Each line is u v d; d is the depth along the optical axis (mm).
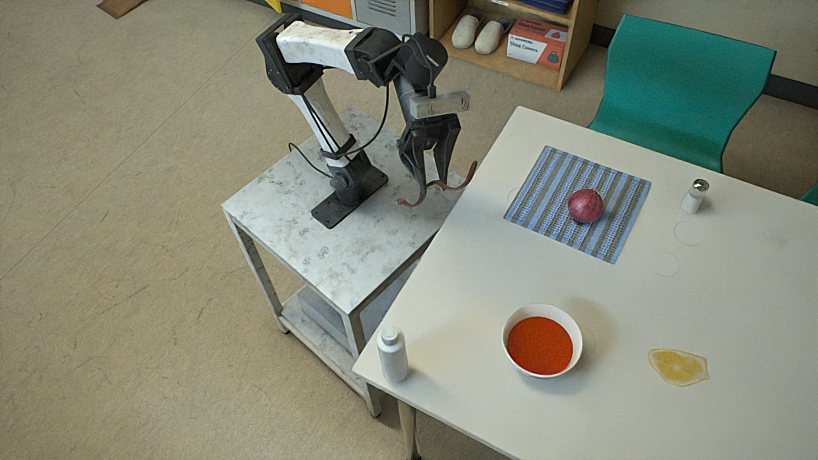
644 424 1109
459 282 1291
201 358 2013
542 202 1395
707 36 1598
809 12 2257
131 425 1897
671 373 1159
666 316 1226
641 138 1836
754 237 1321
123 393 1957
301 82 1213
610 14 2655
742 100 1651
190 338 2055
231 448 1844
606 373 1165
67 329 2096
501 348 1204
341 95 2683
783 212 1354
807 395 1125
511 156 1481
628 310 1237
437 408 1142
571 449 1090
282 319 1930
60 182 2473
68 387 1977
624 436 1098
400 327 1239
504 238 1348
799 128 2456
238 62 2838
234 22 3008
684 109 1746
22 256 2276
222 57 2863
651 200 1388
